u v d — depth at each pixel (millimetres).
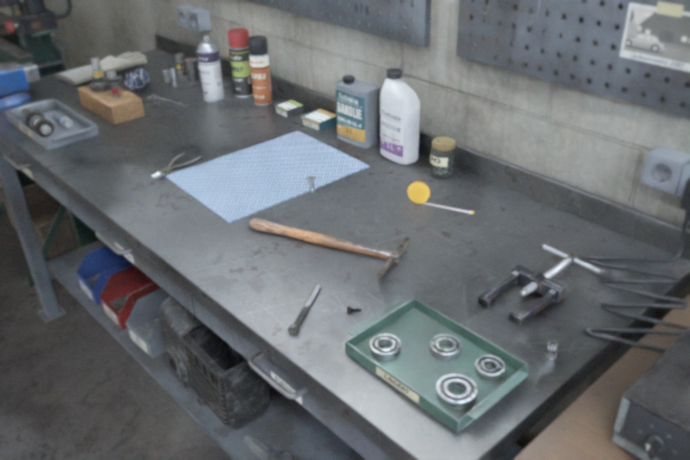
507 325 1176
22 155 1899
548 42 1400
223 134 1917
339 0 1816
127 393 2317
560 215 1486
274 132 1919
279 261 1364
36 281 2585
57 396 2314
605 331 1155
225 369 2007
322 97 1990
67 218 3034
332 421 1168
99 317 2318
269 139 1878
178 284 1373
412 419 1001
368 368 1091
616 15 1273
